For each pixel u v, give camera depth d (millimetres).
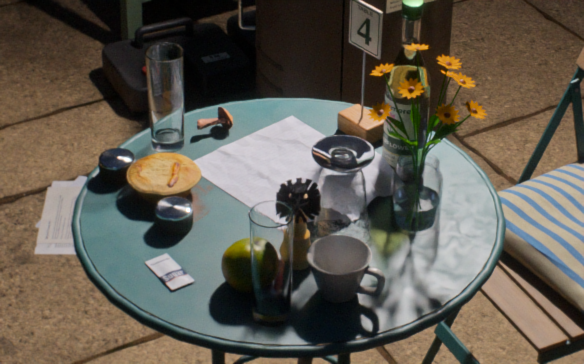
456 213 2210
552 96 3919
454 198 2242
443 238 2156
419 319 2002
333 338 1960
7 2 4246
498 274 2531
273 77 3372
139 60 3803
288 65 3316
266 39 3351
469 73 4003
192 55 3834
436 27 3317
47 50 4023
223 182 2253
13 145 3624
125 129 3705
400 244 2140
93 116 3751
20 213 3388
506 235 2553
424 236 2158
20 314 3087
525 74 4011
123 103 3788
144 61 3799
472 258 2118
